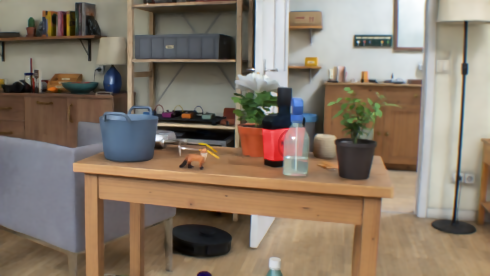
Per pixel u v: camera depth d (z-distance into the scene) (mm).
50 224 2133
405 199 3862
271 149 1477
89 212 1586
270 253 2820
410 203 3747
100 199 1591
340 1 5352
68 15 4090
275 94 3215
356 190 1259
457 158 3120
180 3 3421
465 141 3255
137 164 1538
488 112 3184
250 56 3709
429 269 2516
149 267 2645
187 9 3696
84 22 4006
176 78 3998
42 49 4437
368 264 1284
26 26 4480
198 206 1456
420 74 5110
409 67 5146
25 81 4123
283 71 3497
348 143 1309
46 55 4427
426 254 2722
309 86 5558
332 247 2888
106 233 2177
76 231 2046
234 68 3818
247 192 1398
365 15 5268
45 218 2152
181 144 1798
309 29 5460
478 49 3176
